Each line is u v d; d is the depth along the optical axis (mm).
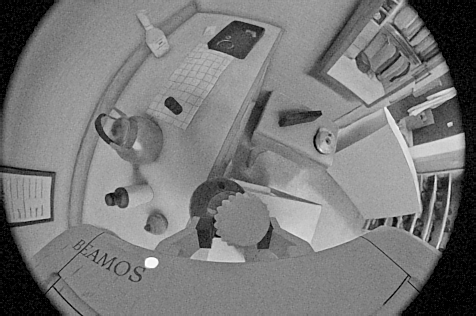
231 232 59
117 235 332
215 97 395
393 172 547
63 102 191
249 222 62
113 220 341
